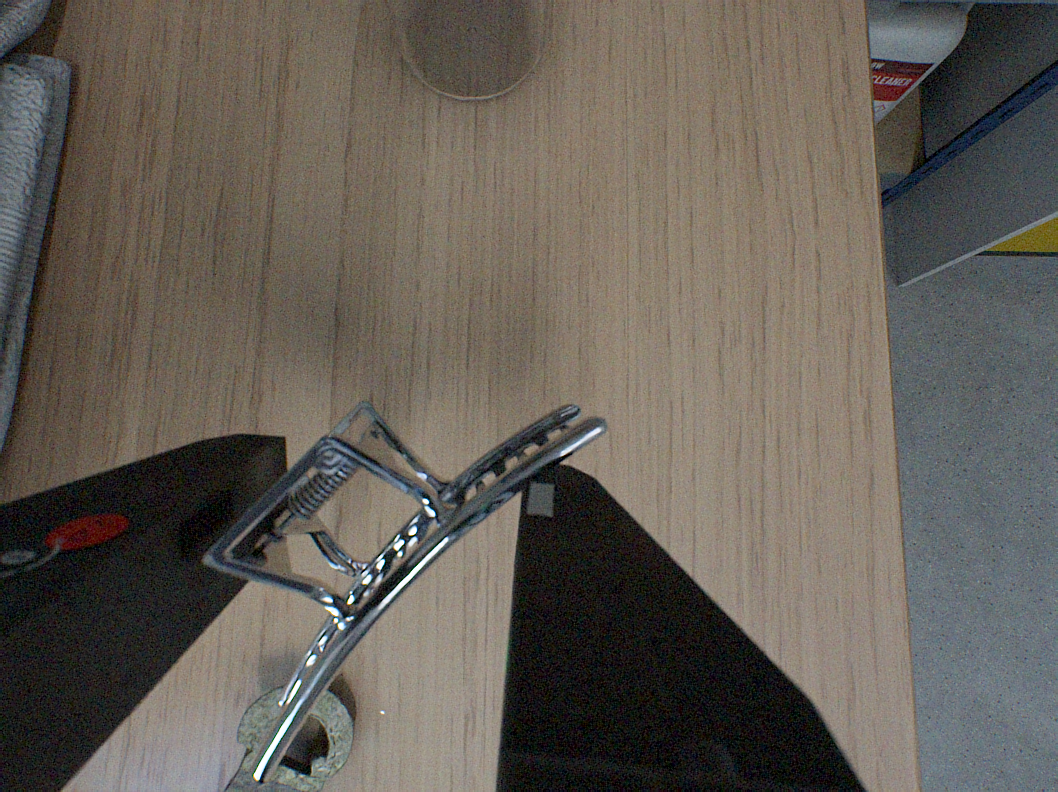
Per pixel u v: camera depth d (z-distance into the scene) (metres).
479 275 0.185
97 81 0.195
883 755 0.165
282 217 0.188
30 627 0.054
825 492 0.175
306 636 0.170
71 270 0.186
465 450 0.177
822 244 0.186
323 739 0.166
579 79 0.194
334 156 0.191
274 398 0.180
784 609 0.170
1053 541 0.997
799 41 0.196
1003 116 0.769
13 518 0.071
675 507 0.175
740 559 0.172
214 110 0.193
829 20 0.197
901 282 1.051
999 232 0.832
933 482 1.012
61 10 0.199
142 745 0.166
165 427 0.179
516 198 0.188
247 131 0.192
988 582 0.988
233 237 0.187
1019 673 0.968
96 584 0.062
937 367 1.040
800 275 0.184
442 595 0.171
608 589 0.068
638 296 0.184
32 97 0.175
